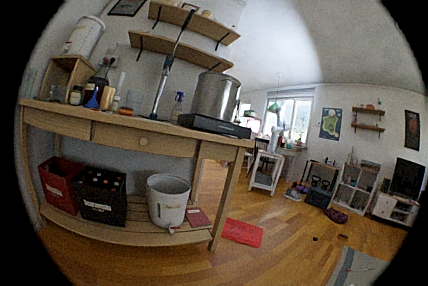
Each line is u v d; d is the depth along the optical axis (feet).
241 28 5.065
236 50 7.325
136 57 2.302
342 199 5.144
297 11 2.804
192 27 2.643
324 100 7.434
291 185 7.944
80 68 1.066
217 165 9.648
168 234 1.873
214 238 2.089
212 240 2.120
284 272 1.516
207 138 1.578
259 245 2.491
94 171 1.737
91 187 1.223
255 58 7.752
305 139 8.831
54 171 1.002
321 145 7.426
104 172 1.870
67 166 1.310
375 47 1.582
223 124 1.712
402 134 1.872
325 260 1.519
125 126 1.177
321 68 5.909
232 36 2.866
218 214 2.120
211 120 1.618
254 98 14.408
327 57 4.664
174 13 2.037
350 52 3.194
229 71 10.907
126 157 2.624
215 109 1.921
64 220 0.635
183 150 1.571
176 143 1.513
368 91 4.223
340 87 6.212
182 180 2.705
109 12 1.311
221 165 9.715
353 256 1.104
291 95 10.147
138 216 2.021
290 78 8.945
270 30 4.637
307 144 8.430
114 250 1.193
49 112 0.502
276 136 6.030
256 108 13.913
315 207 4.771
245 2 3.225
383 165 3.127
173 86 2.945
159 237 1.714
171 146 1.488
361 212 3.224
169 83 2.879
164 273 1.249
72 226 0.708
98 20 0.870
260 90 13.636
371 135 4.179
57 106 0.542
